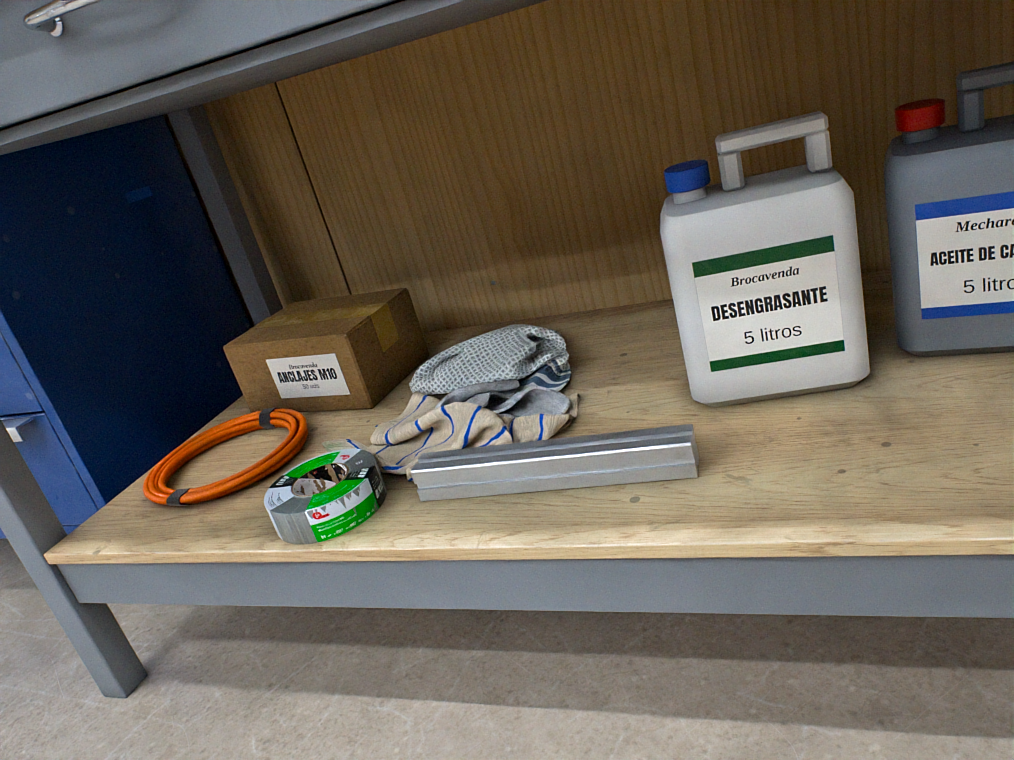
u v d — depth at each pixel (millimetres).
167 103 855
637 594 732
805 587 672
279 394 1196
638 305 1240
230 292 1532
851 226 767
